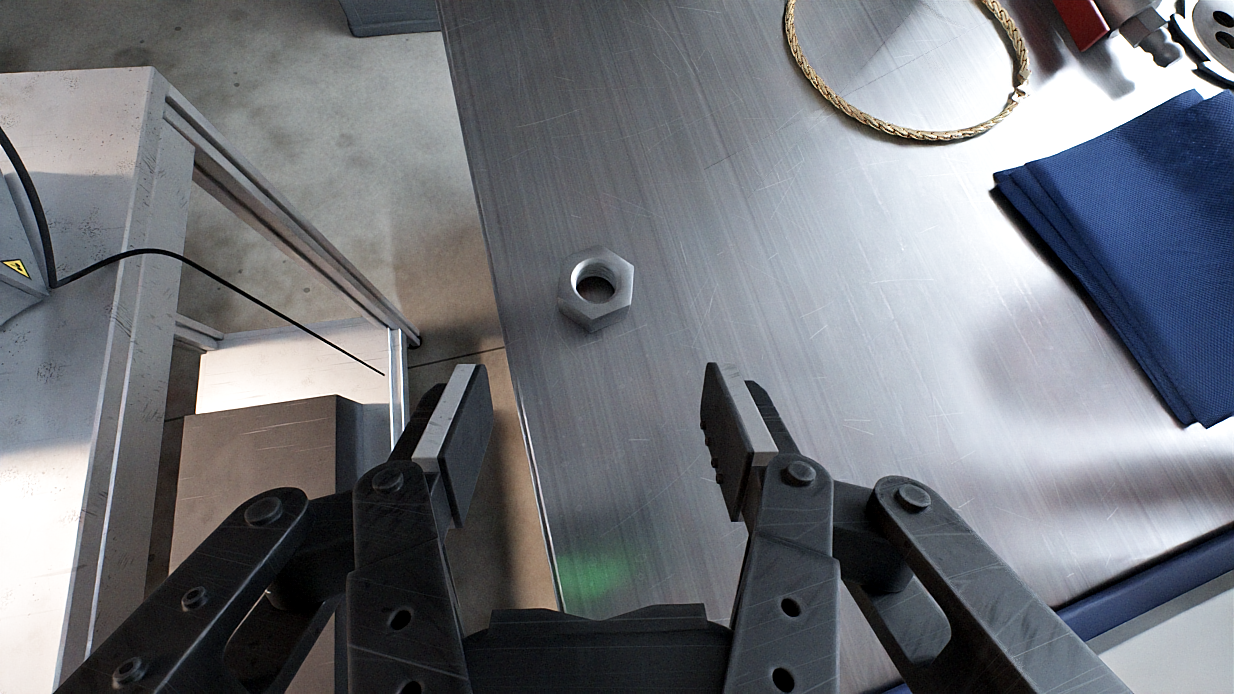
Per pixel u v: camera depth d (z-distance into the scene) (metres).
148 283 0.356
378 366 0.885
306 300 1.066
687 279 0.205
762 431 0.096
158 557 0.885
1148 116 0.240
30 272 0.315
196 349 0.850
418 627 0.055
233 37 1.277
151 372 0.348
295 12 1.323
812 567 0.063
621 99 0.233
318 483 0.721
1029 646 0.059
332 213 1.139
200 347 0.845
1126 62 0.275
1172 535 0.188
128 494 0.316
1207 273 0.220
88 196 0.347
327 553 0.077
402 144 1.218
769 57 0.250
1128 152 0.240
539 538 0.954
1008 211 0.232
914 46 0.263
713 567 0.169
